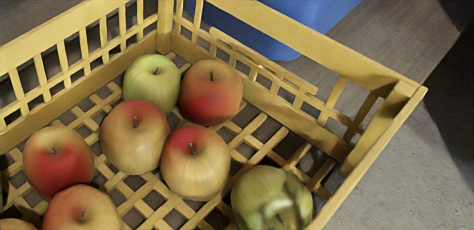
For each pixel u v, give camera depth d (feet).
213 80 1.493
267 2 1.643
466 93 2.171
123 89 1.543
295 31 1.286
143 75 1.466
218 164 1.230
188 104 1.463
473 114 2.079
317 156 1.485
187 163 1.240
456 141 1.974
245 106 1.646
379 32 1.924
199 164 1.230
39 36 1.298
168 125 1.382
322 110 1.369
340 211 1.752
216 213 1.349
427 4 2.056
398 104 1.105
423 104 2.128
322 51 1.251
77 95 1.607
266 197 1.124
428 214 1.735
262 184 1.159
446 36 1.896
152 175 1.421
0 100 1.693
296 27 1.276
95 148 1.527
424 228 1.696
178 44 1.767
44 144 1.306
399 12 2.018
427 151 1.940
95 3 1.397
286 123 1.528
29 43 1.284
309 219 1.129
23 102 1.411
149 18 1.681
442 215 1.731
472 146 1.953
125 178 1.442
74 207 1.150
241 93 1.489
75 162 1.251
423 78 1.726
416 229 1.694
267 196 1.125
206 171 1.222
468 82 2.222
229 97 1.430
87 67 1.561
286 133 1.530
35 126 1.527
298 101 1.432
